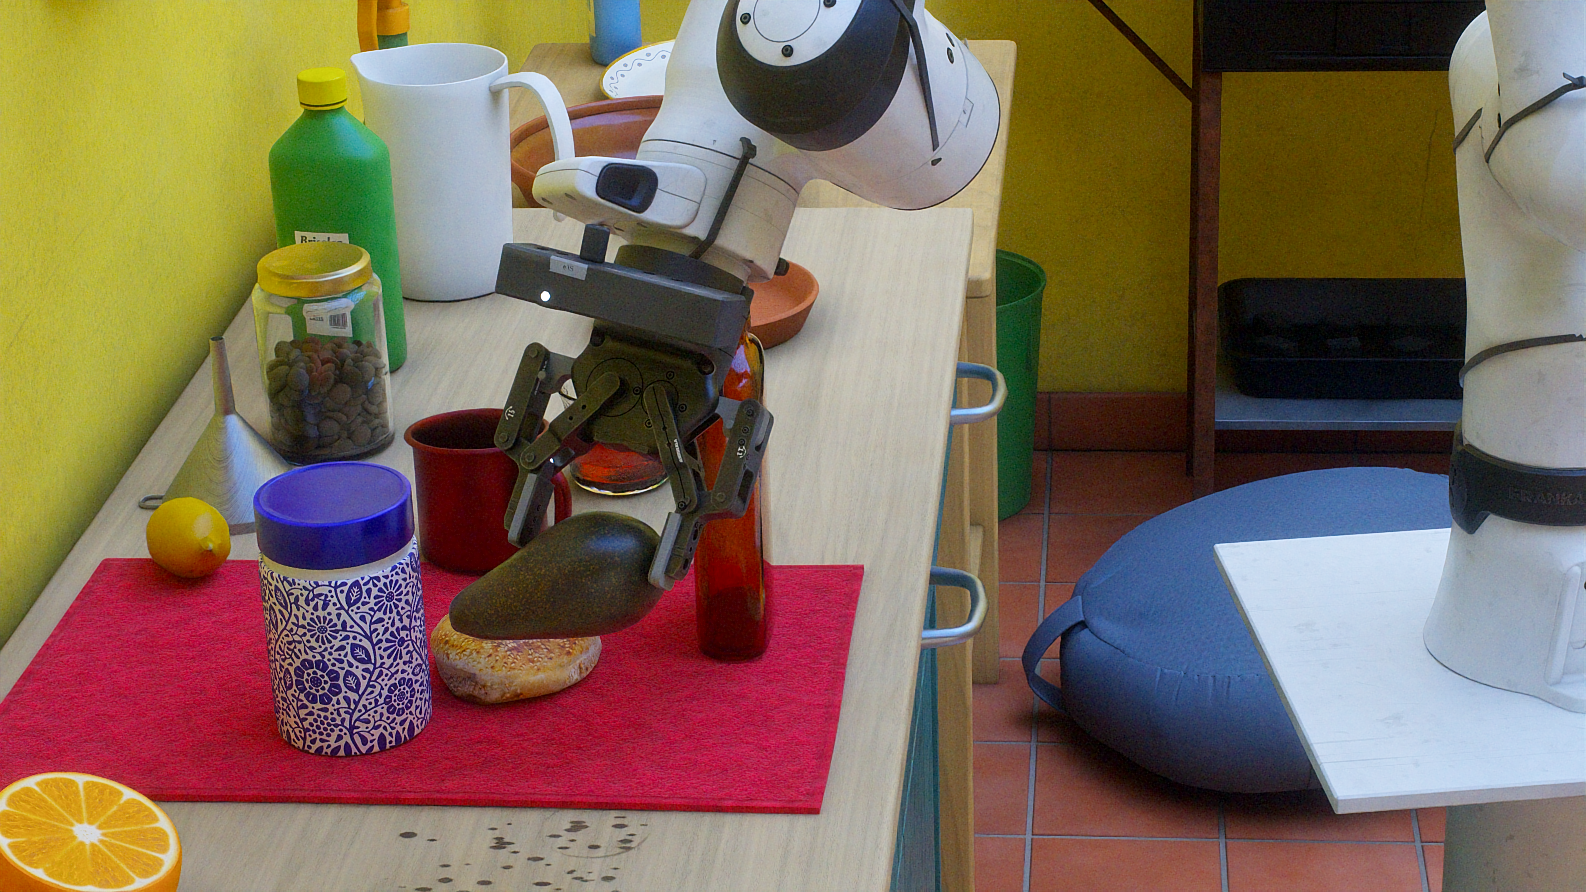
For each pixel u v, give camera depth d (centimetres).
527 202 286.7
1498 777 180.8
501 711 176.9
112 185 212.3
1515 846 196.3
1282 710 322.9
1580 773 180.9
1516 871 196.9
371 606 169.4
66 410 203.3
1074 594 353.0
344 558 167.9
